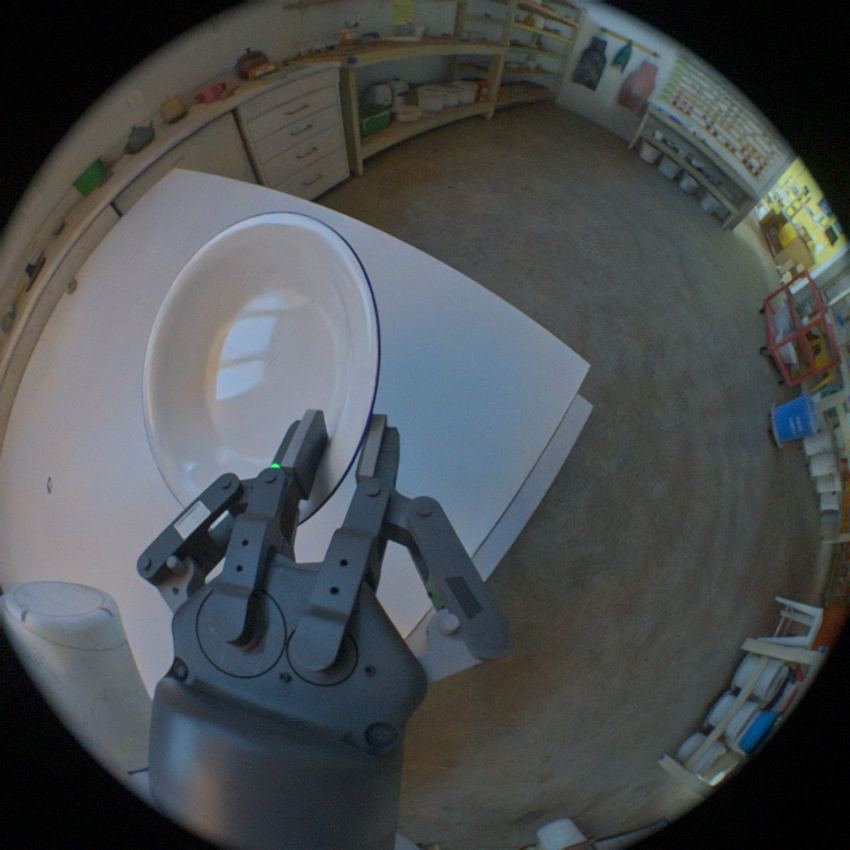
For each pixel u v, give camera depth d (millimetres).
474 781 796
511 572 1059
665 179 1875
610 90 1438
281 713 51
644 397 1233
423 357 382
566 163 1648
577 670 965
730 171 1095
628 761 765
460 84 1317
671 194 1785
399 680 64
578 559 1074
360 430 129
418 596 325
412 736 876
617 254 1427
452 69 1322
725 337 1389
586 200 1533
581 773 776
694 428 1220
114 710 70
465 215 1401
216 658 60
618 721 874
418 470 354
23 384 335
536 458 363
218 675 56
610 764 776
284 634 70
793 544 1090
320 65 552
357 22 513
